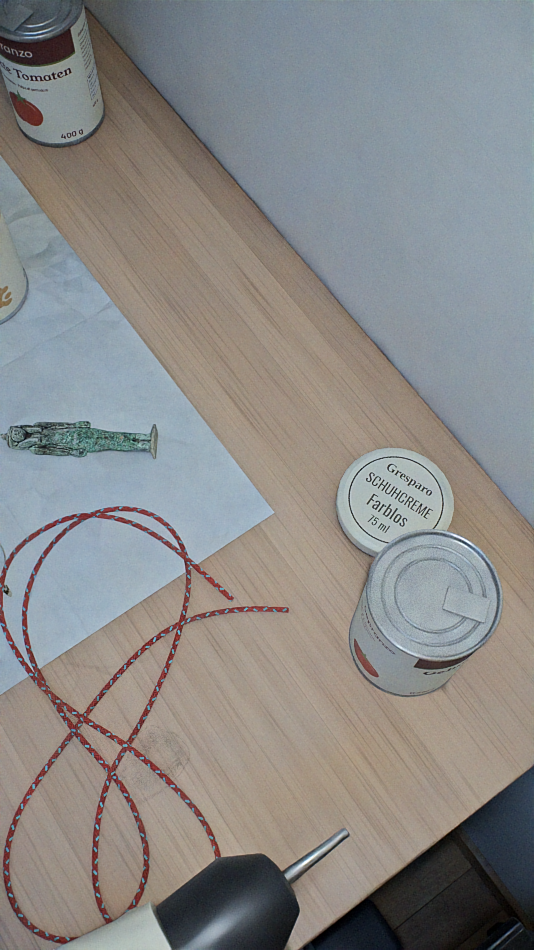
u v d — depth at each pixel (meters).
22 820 0.562
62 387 0.678
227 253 0.728
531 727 0.586
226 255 0.727
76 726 0.580
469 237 0.519
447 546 0.521
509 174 0.460
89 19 0.827
